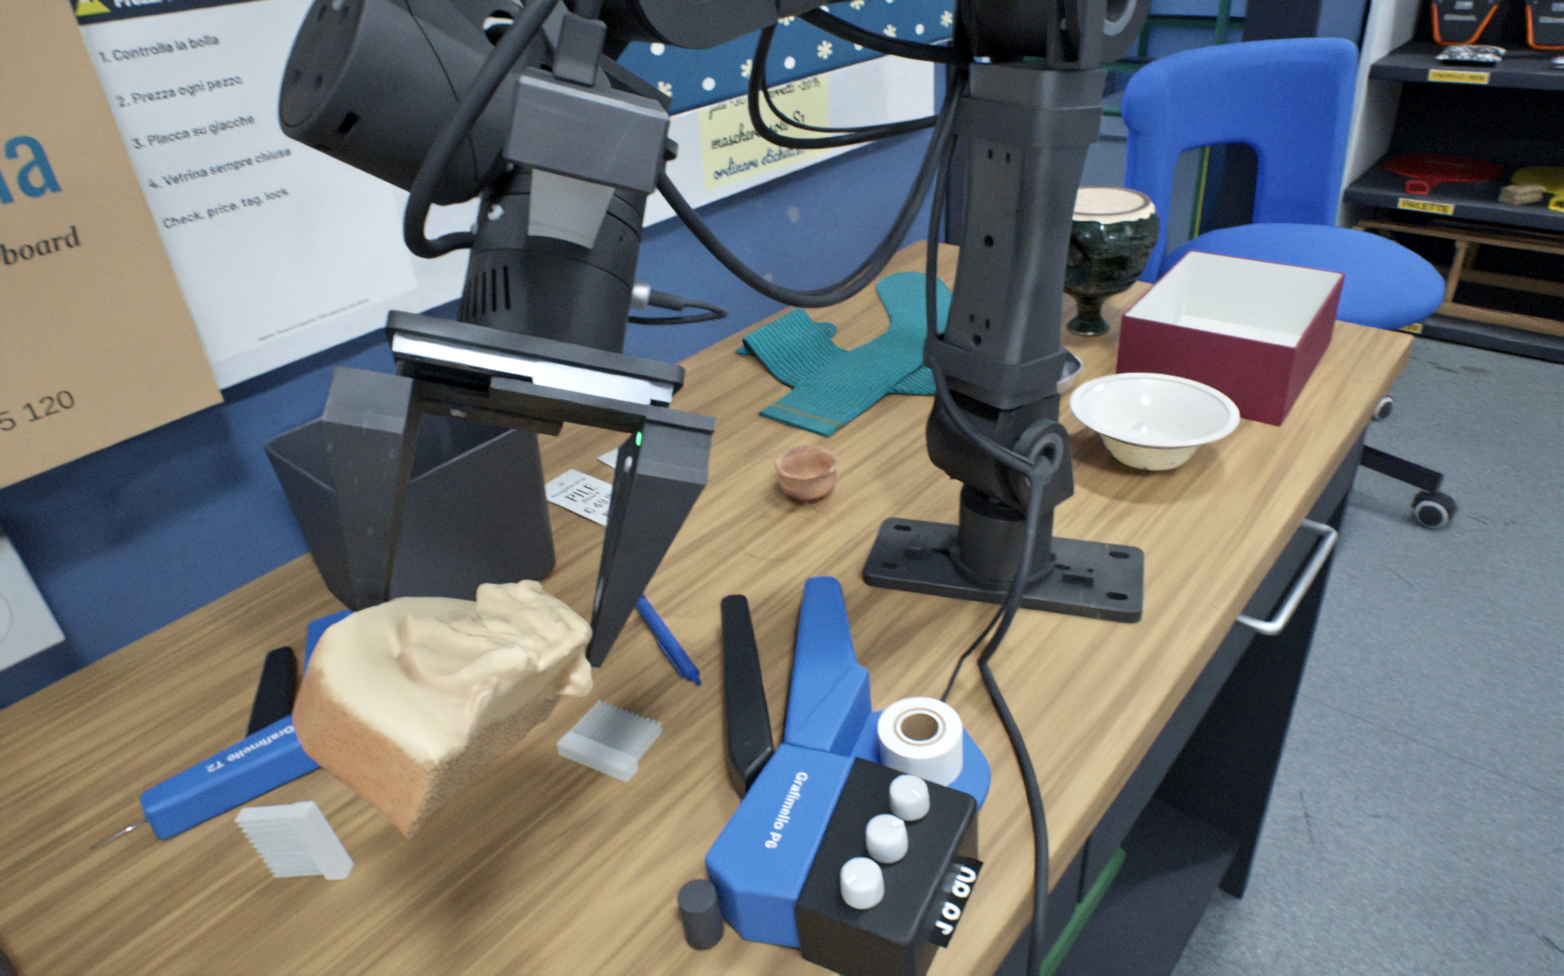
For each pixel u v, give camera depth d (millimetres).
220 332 674
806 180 1130
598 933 482
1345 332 1006
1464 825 1519
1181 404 827
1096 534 737
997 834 516
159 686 661
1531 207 2710
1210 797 1396
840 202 1189
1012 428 603
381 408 321
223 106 635
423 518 633
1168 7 3572
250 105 647
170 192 626
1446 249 3307
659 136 269
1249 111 2342
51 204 518
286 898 510
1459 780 1592
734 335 1104
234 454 725
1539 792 1561
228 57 629
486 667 306
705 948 464
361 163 323
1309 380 922
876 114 1161
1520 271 3193
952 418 598
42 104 503
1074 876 633
